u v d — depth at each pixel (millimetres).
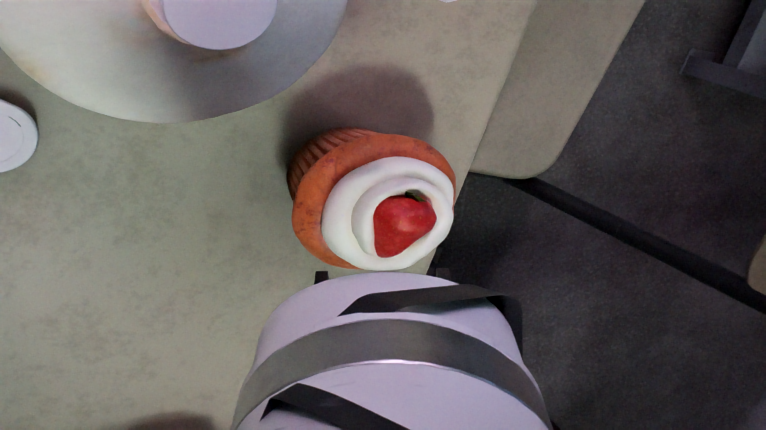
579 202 791
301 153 402
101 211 386
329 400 175
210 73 259
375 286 250
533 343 1552
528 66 777
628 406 1699
